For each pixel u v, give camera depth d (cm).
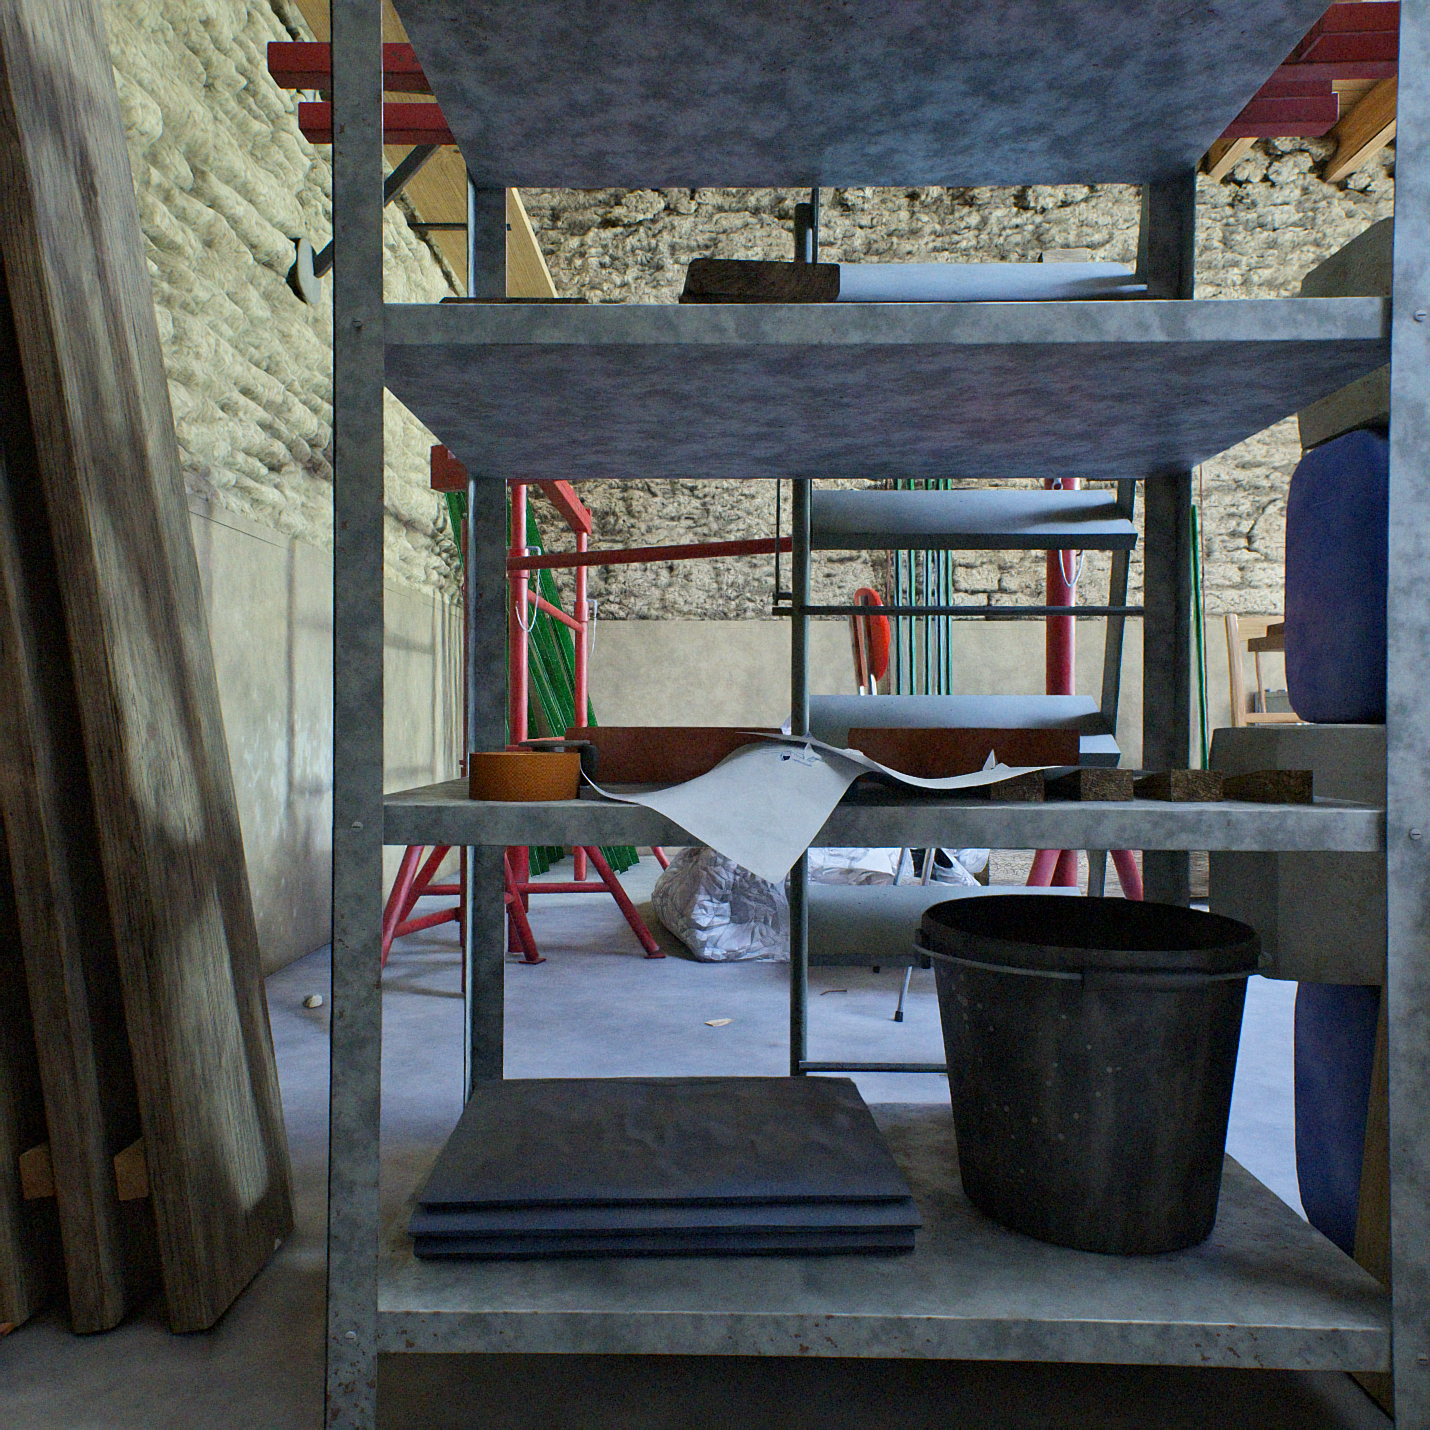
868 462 113.4
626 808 78.4
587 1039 185.3
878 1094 159.1
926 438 103.8
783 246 438.4
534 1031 190.2
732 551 187.9
